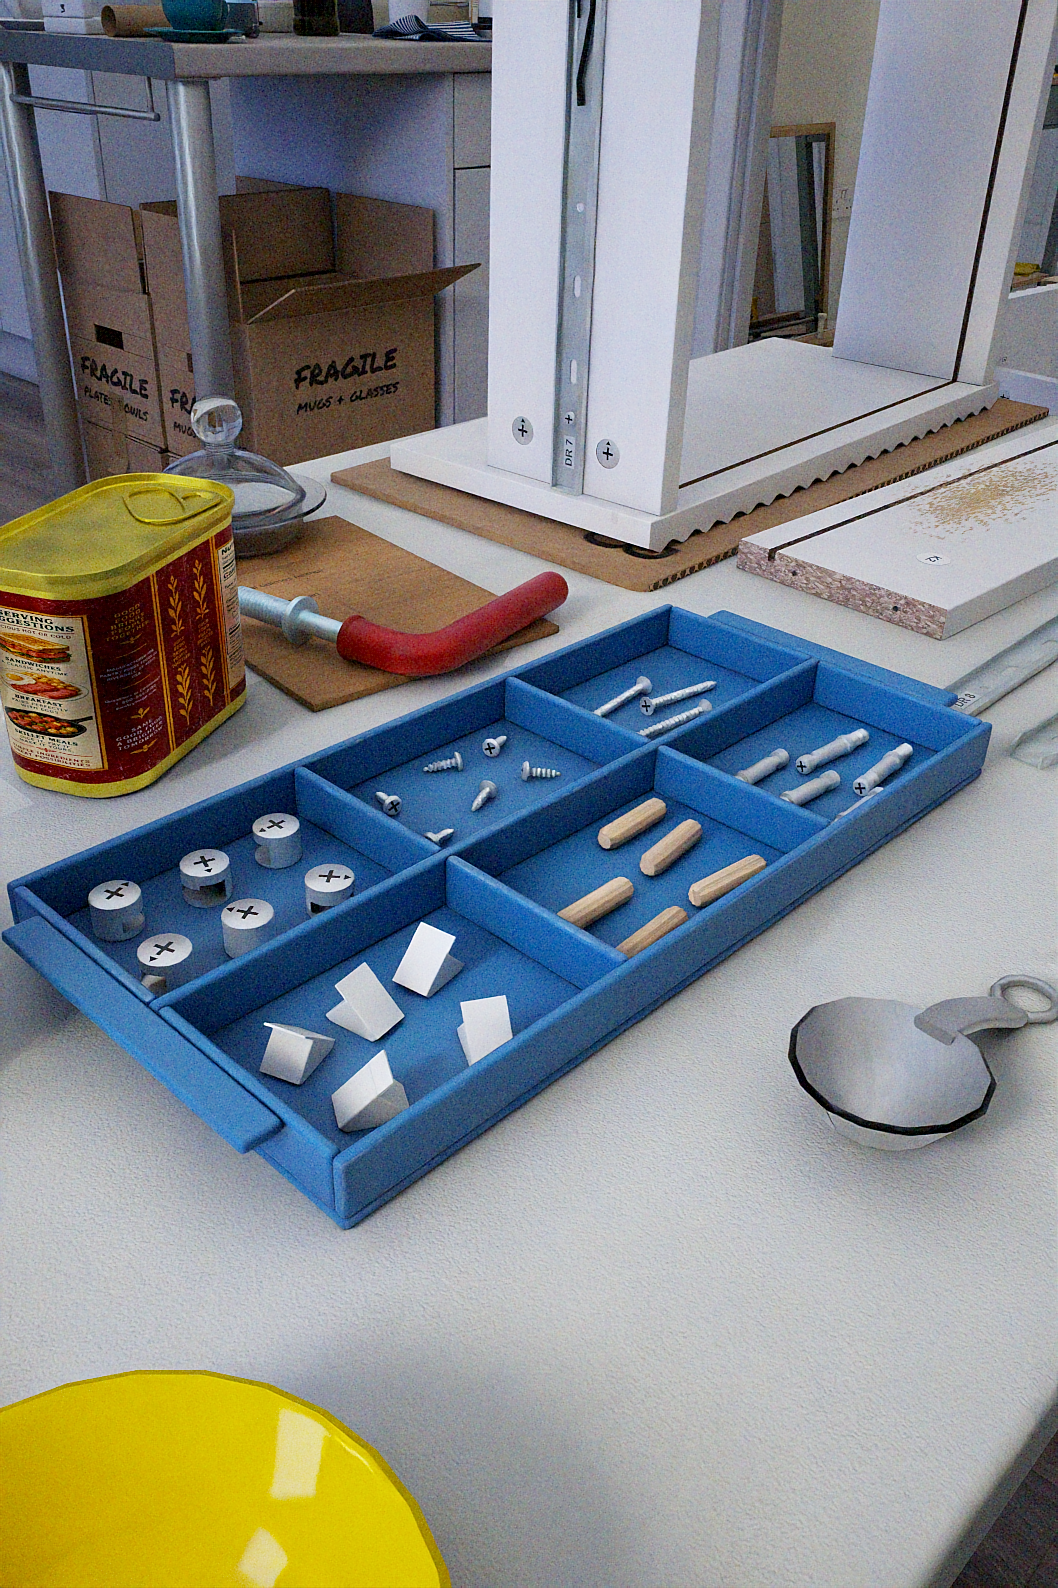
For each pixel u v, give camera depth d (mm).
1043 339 1398
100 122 3041
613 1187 317
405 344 2303
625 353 636
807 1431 264
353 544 668
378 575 634
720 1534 246
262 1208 309
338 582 625
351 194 2400
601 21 575
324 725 512
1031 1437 270
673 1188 317
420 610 600
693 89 563
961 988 385
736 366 931
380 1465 217
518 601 571
